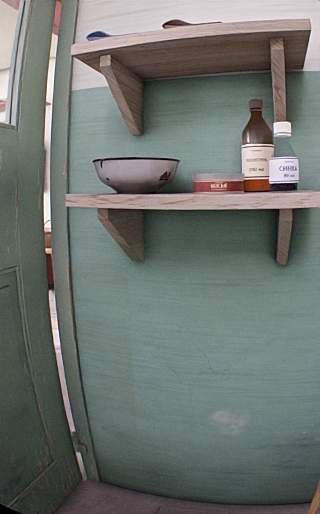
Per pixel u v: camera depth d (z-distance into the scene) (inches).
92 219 31.09
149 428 27.76
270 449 24.12
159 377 28.08
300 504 21.20
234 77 28.60
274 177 21.10
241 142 28.03
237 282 27.12
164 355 28.17
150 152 30.07
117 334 29.55
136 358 28.85
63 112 32.33
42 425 25.17
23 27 28.71
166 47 23.29
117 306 29.77
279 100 24.40
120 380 29.08
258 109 25.22
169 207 21.09
